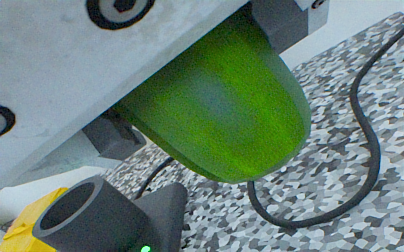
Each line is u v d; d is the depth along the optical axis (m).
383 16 0.270
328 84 0.246
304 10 0.072
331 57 0.274
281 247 0.163
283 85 0.078
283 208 0.182
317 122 0.220
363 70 0.225
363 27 0.277
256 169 0.087
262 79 0.076
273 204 0.188
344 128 0.200
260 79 0.075
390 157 0.164
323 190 0.174
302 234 0.161
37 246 0.302
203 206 0.227
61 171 0.090
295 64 0.302
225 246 0.187
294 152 0.088
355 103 0.203
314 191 0.177
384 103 0.195
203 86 0.074
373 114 0.194
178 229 0.214
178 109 0.078
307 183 0.185
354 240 0.143
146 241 0.209
